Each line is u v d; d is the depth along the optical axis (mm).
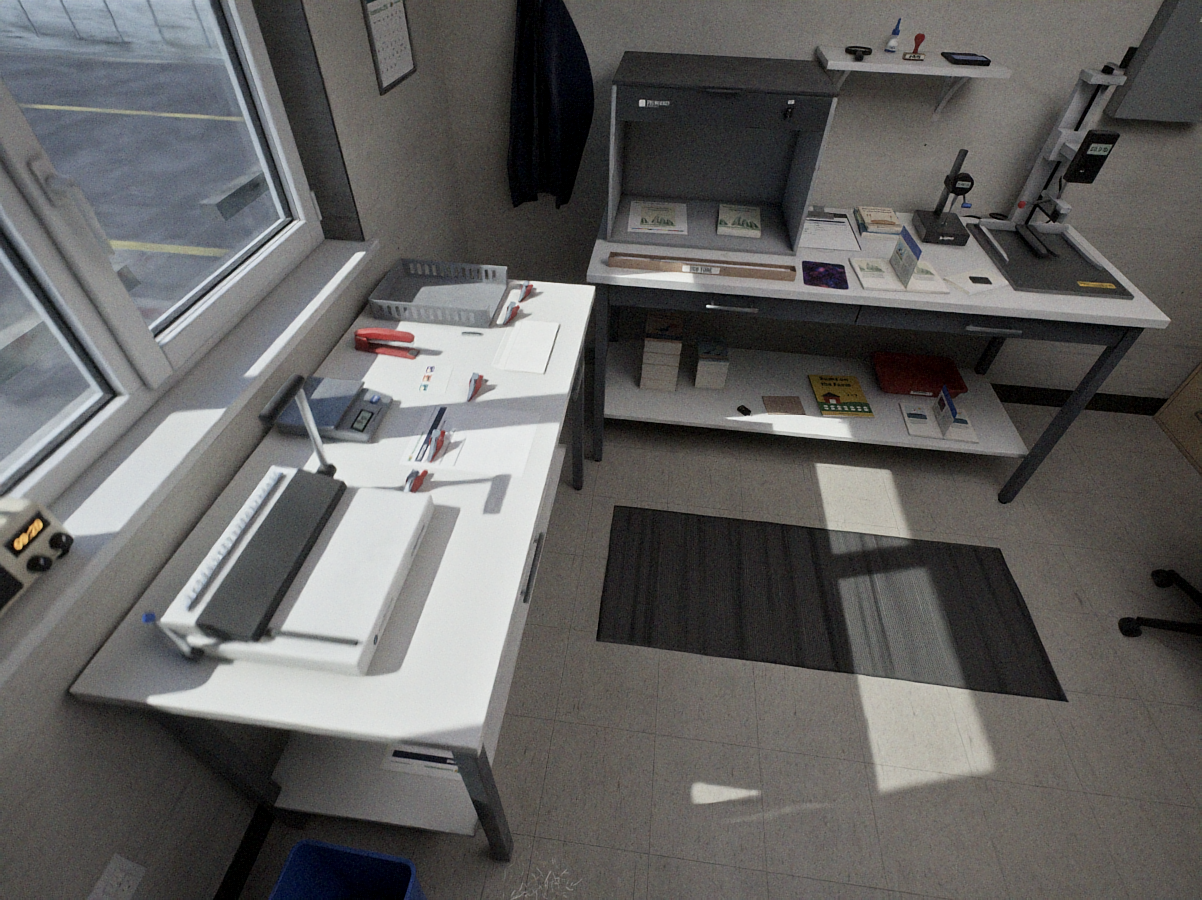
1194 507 2475
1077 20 1926
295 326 1456
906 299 1870
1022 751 1763
